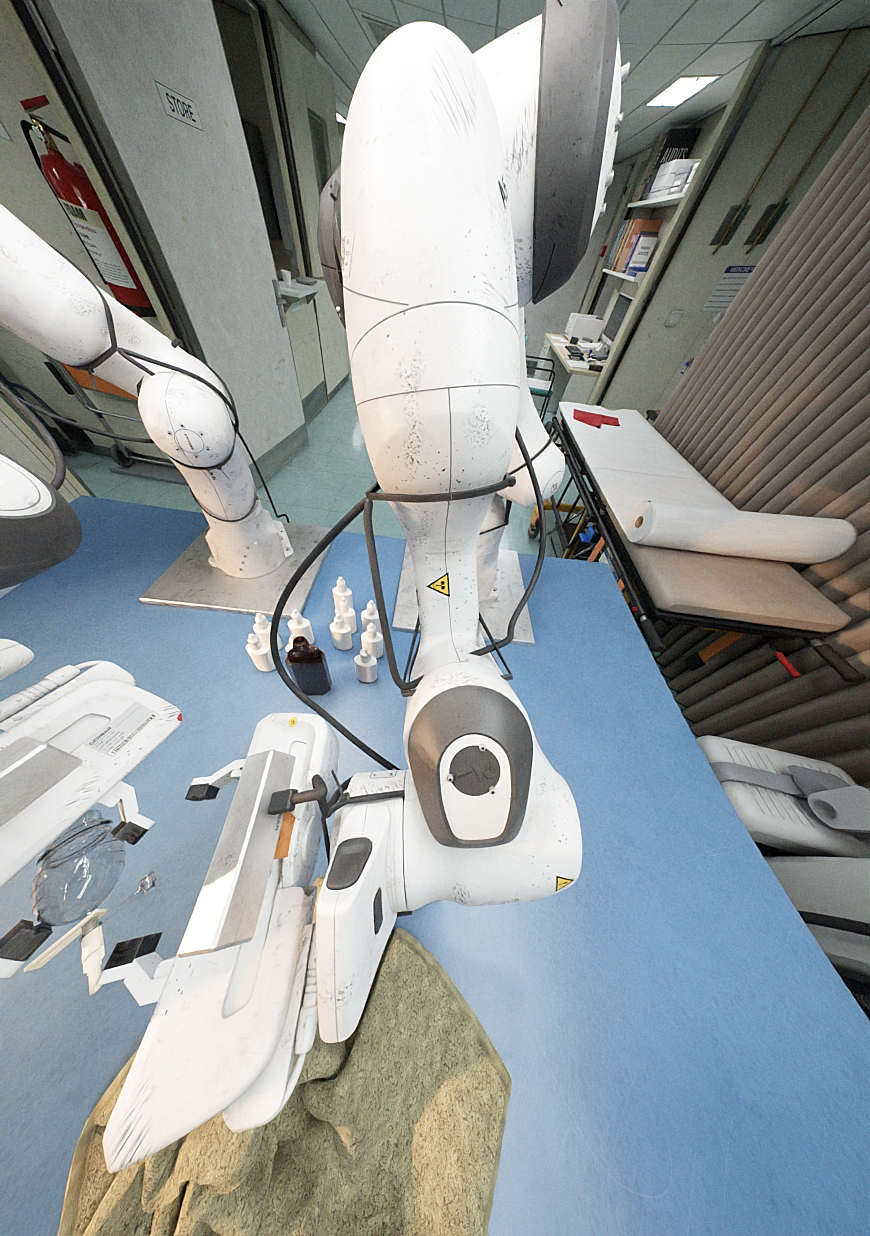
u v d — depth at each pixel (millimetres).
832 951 838
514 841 227
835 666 1079
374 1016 360
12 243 409
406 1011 377
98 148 1538
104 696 270
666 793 567
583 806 536
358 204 173
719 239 2629
